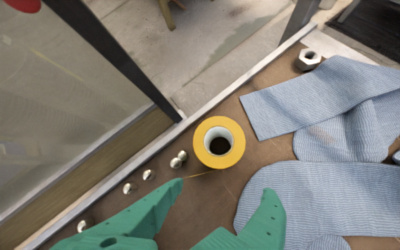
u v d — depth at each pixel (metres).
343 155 0.178
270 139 0.203
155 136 0.973
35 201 0.697
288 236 0.159
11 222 0.703
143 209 0.069
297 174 0.176
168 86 1.123
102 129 1.046
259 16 1.190
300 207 0.168
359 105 0.176
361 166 0.167
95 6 1.671
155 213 0.073
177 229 0.187
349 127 0.185
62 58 0.541
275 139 0.202
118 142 0.760
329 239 0.155
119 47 0.400
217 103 0.226
